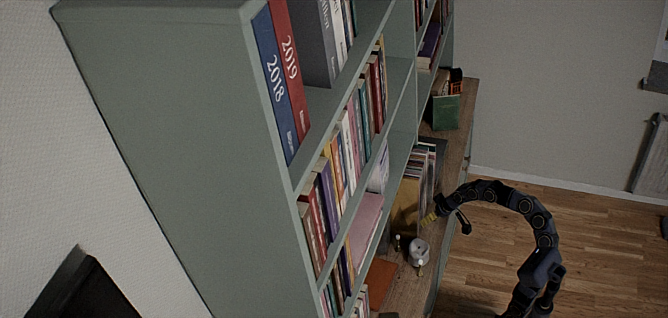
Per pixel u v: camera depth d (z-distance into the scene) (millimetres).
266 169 700
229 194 783
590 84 2061
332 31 884
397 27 1383
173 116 705
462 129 2098
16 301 673
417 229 1708
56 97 707
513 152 2539
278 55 707
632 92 1969
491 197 1293
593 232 2279
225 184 768
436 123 2093
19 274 676
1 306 646
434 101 2016
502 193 1270
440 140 2006
